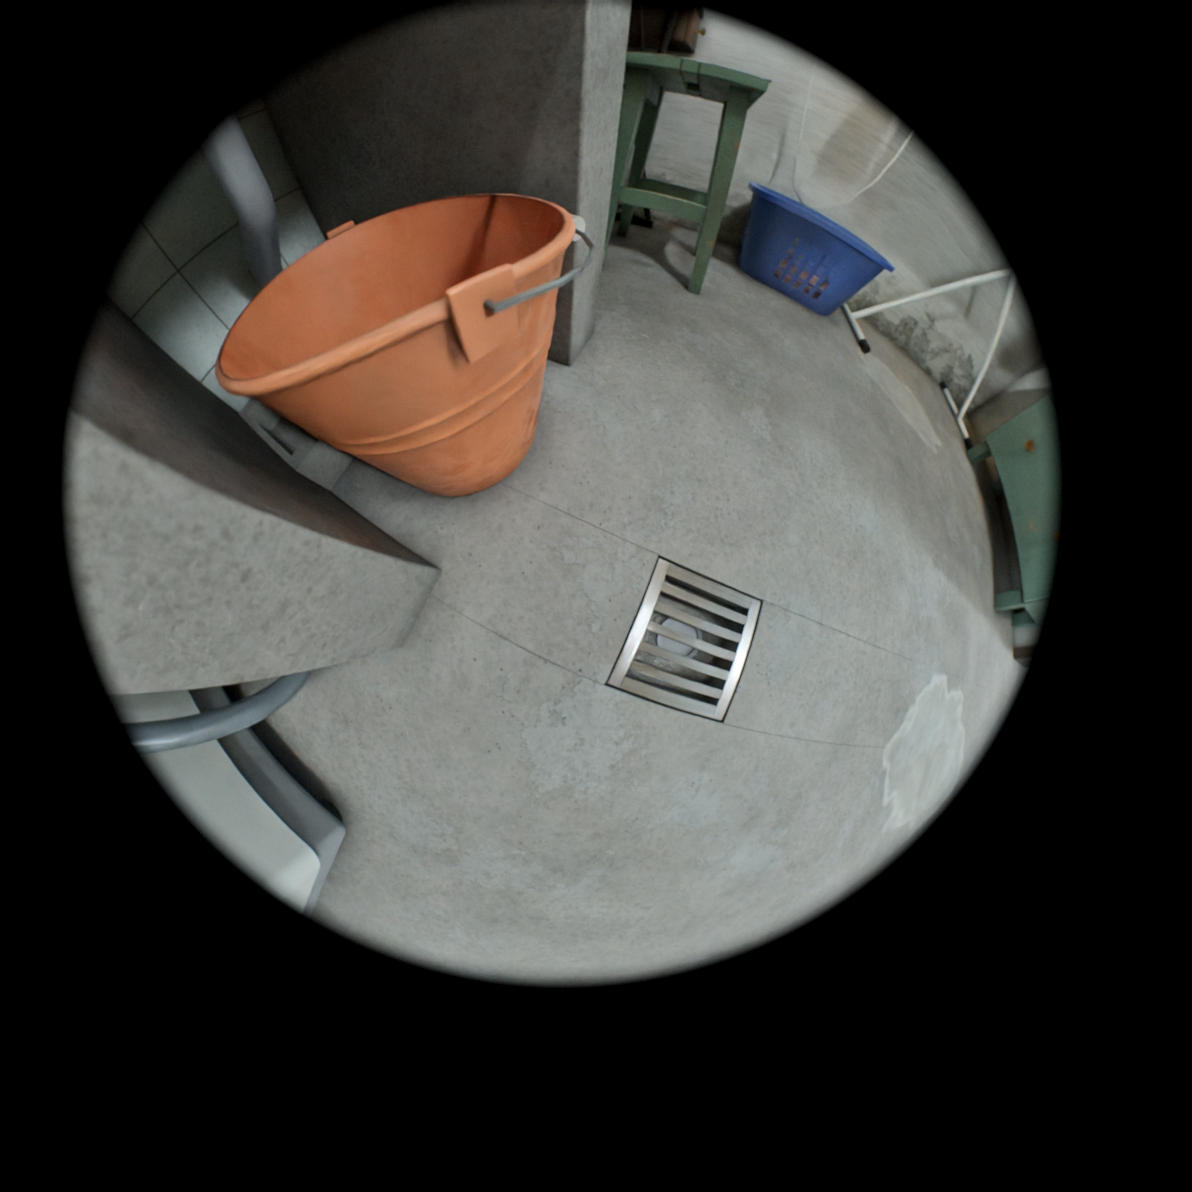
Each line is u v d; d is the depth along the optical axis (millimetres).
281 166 141
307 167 157
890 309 512
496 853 146
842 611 247
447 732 206
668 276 532
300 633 108
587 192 179
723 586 270
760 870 109
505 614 258
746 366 410
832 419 375
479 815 167
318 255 155
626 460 328
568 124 116
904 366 517
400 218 178
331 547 120
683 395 373
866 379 443
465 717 214
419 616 253
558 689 229
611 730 212
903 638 218
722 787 176
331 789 156
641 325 438
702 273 457
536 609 261
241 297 218
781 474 325
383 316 248
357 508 297
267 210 101
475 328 98
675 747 201
